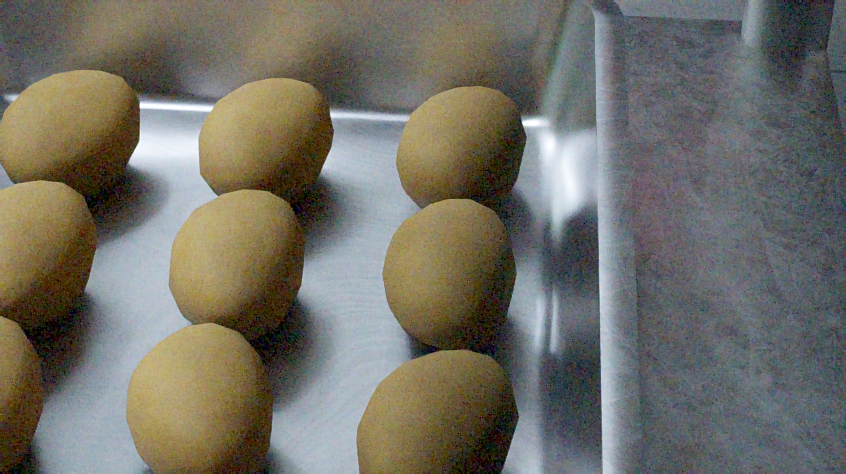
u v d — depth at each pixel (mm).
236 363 694
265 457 720
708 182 872
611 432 639
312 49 895
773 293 807
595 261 723
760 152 892
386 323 785
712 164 884
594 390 669
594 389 670
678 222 847
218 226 752
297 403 745
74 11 894
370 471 673
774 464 723
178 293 754
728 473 719
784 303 802
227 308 741
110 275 807
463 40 889
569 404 716
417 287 741
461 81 898
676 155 889
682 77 944
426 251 746
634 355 671
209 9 890
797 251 831
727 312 796
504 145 826
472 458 674
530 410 744
